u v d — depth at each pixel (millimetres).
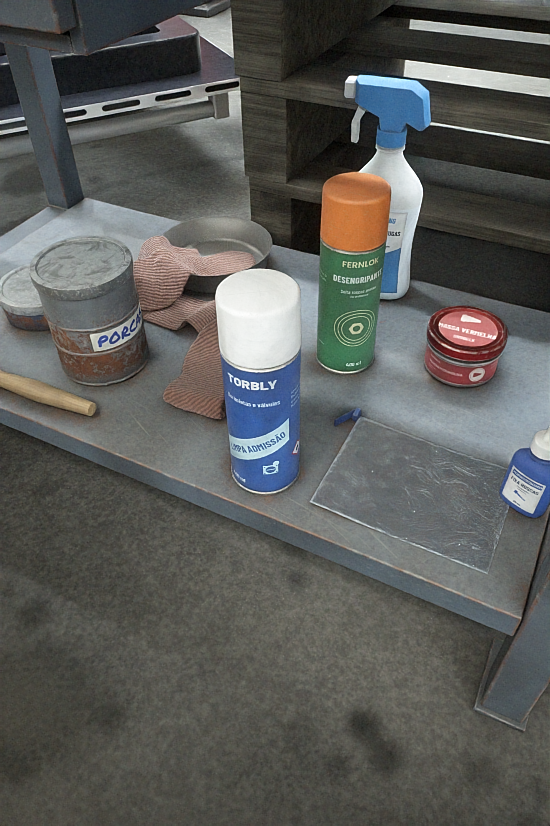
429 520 564
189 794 571
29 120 905
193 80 1238
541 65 1006
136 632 680
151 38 1212
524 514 563
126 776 582
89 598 709
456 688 633
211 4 2408
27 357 732
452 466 607
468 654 657
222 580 722
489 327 674
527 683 552
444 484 592
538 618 487
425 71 1925
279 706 624
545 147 1154
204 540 760
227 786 575
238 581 721
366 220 575
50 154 929
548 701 623
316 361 719
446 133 1205
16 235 936
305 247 1206
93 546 757
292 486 594
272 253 882
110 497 808
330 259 612
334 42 1081
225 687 637
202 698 630
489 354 648
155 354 732
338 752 593
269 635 675
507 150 1147
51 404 661
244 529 770
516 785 572
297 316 470
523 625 502
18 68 855
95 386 695
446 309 696
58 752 597
